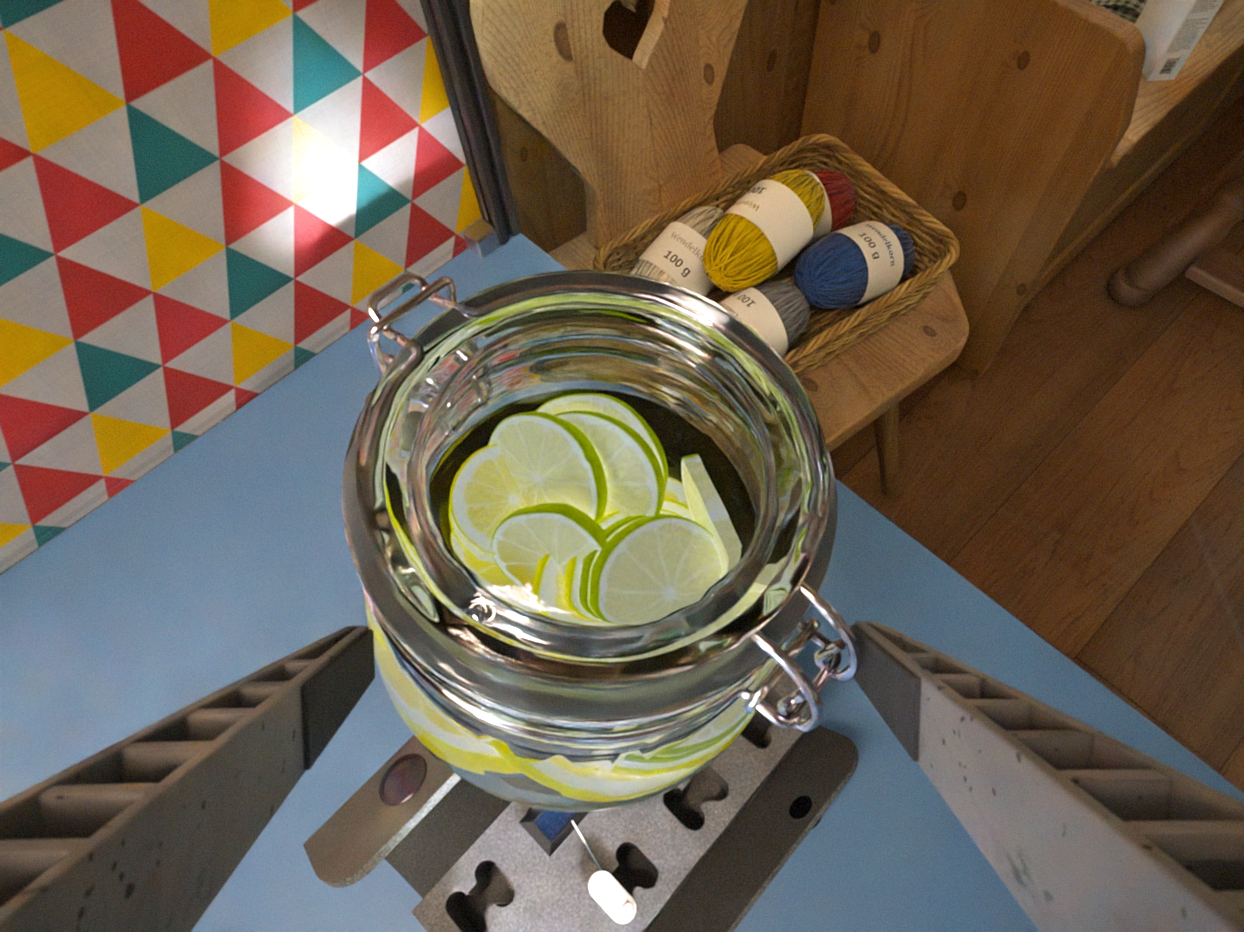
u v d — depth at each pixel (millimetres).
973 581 1231
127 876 81
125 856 80
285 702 119
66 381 461
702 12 861
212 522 520
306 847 313
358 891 414
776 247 805
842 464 1338
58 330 440
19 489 483
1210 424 1339
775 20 1131
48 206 398
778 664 156
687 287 858
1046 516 1276
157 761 99
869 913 397
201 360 515
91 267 431
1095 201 1246
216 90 420
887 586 476
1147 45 1060
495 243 615
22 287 413
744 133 1256
